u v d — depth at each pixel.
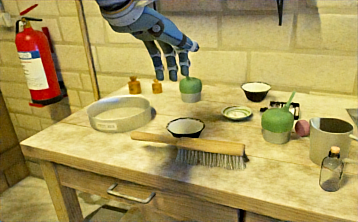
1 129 2.000
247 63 1.213
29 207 1.932
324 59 1.088
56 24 1.542
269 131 0.833
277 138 0.832
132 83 1.251
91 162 0.835
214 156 0.746
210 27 1.213
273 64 1.169
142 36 0.761
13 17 1.652
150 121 1.027
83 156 0.850
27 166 2.213
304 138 0.861
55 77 1.589
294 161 0.763
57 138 0.958
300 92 1.174
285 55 1.138
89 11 1.423
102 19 1.415
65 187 1.035
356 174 0.705
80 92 1.672
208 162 0.756
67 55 1.595
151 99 1.208
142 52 1.395
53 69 1.572
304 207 0.616
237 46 1.200
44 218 1.833
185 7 1.220
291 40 1.109
